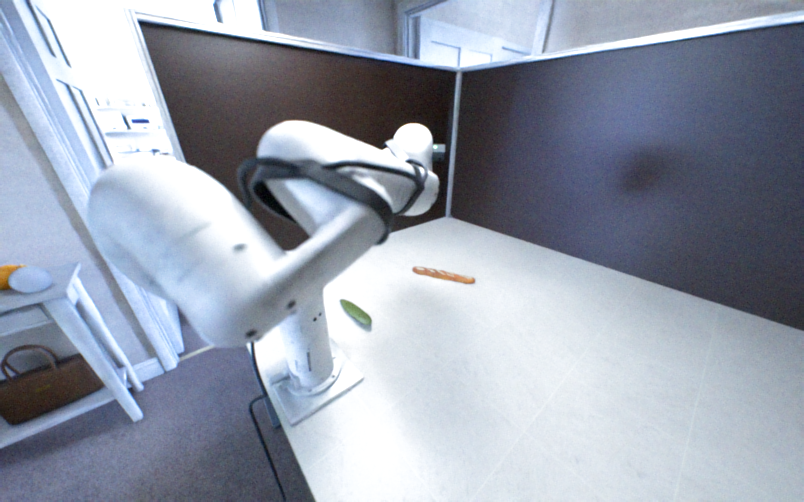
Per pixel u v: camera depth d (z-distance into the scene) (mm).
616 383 632
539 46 1225
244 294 186
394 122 1238
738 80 753
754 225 804
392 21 1825
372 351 717
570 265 1146
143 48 678
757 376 651
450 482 458
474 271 1097
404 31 1789
